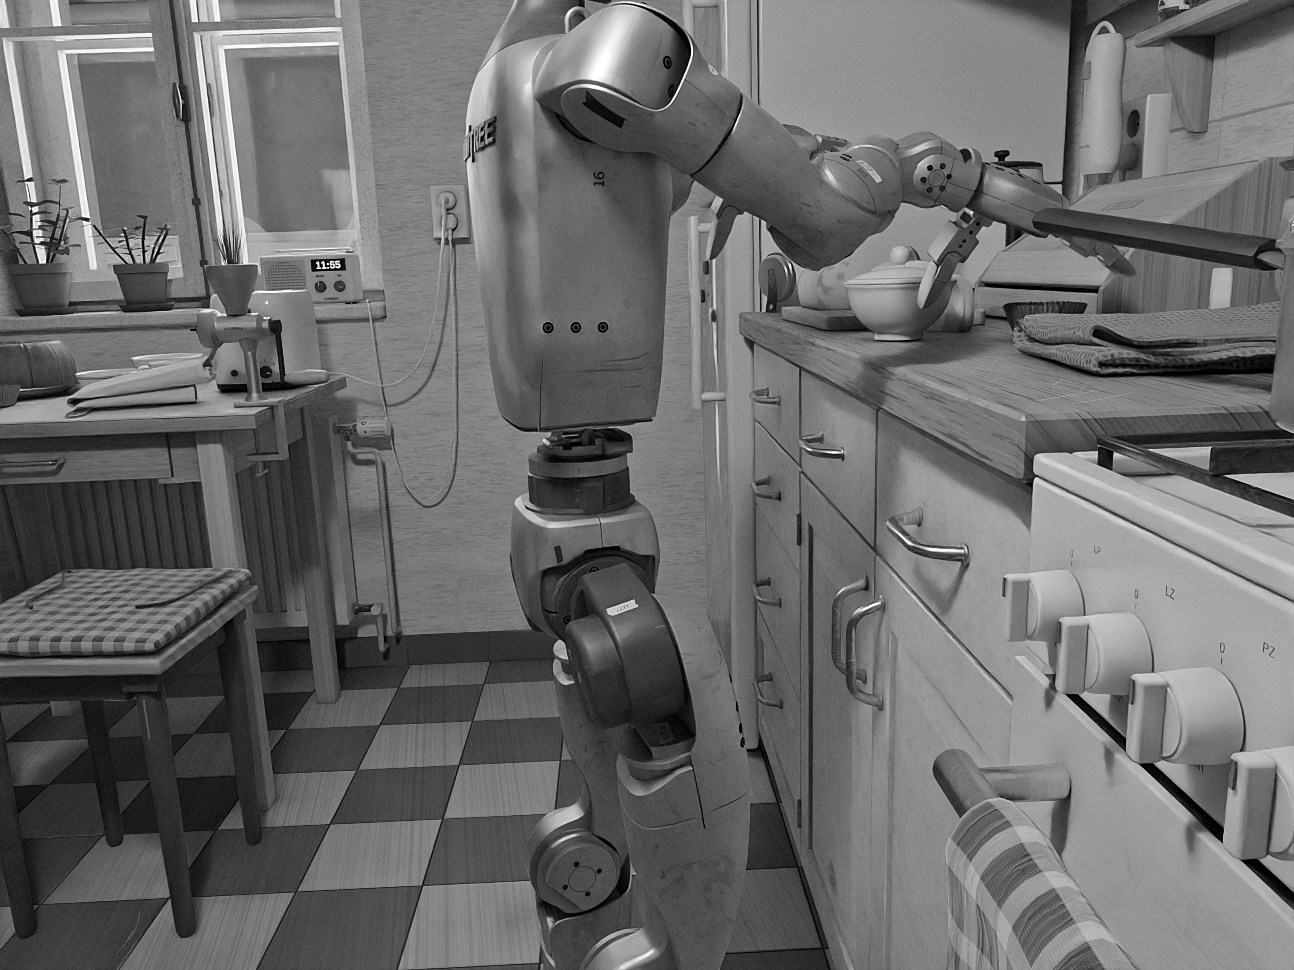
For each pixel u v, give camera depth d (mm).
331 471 2354
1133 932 448
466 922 1549
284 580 2407
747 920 1530
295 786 1982
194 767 2074
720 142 684
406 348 2409
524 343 761
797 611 1438
